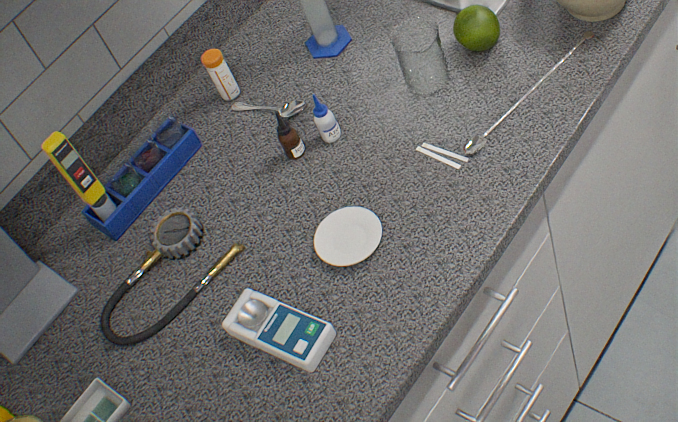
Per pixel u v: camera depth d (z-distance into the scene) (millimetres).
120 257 1262
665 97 1684
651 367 1936
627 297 1909
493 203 1208
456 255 1165
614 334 2007
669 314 2012
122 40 1369
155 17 1412
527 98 1321
